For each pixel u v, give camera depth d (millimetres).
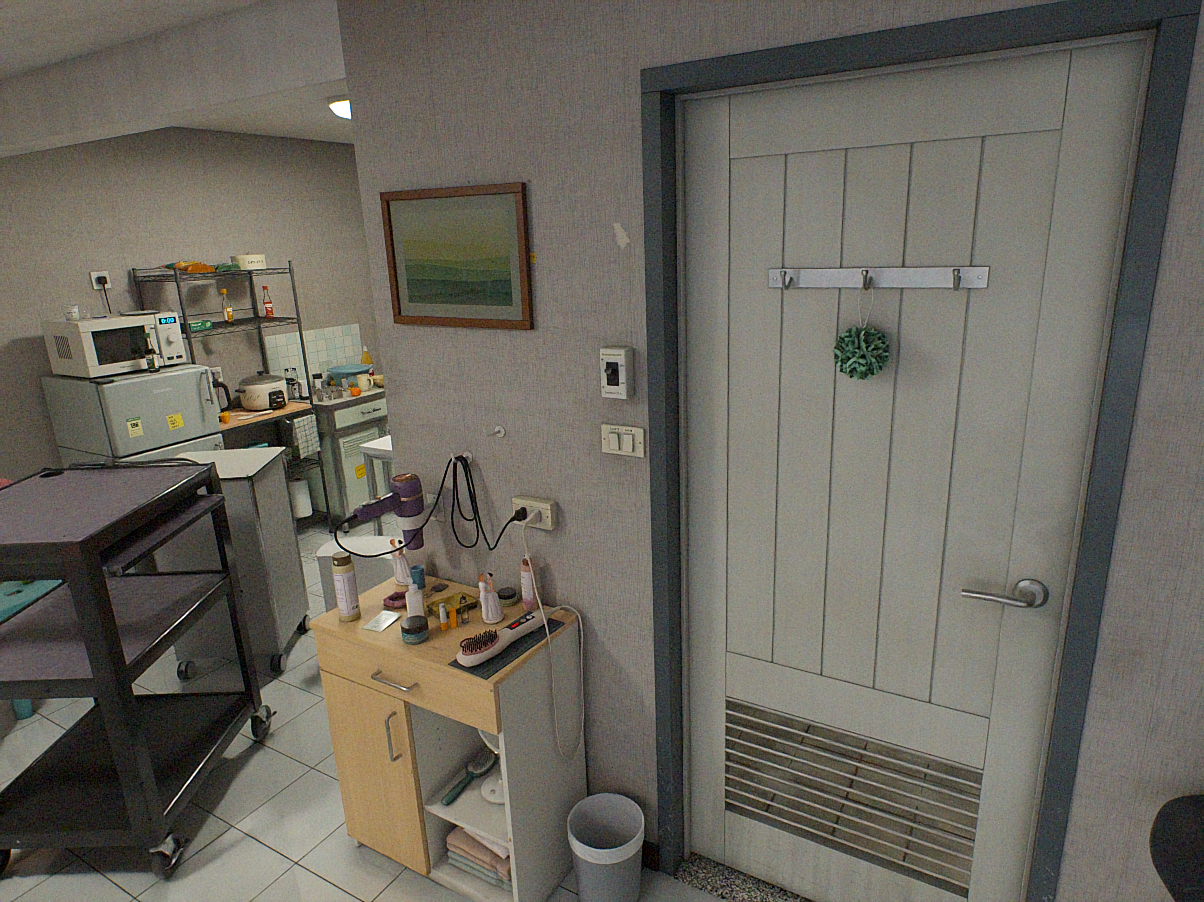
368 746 2035
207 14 2113
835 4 1333
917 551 1609
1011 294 1395
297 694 3019
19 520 2010
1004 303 1404
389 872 2149
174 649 3115
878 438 1588
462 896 2061
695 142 1615
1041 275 1363
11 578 1909
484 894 1980
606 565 1931
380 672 1912
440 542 2226
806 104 1484
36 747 2760
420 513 2097
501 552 2109
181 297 3725
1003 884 1704
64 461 3663
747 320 1666
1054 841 1523
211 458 3195
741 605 1867
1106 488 1312
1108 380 1269
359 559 3118
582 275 1741
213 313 4268
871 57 1321
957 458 1519
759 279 1628
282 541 3255
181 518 2237
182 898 2091
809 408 1647
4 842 2084
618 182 1634
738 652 1908
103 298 3795
